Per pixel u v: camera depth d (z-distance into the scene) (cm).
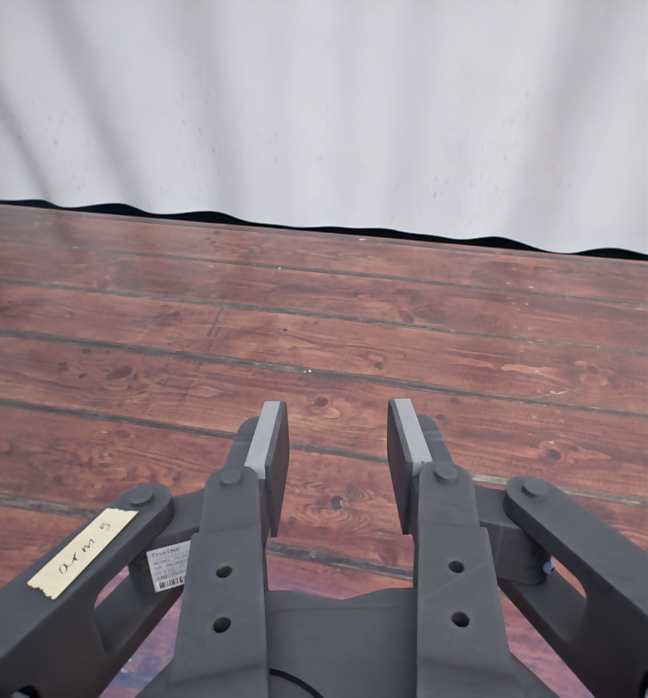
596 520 8.2
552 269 44.3
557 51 36.9
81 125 49.0
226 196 51.1
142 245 47.6
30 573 7.3
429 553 6.9
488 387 32.7
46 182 52.6
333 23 37.8
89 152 51.0
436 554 6.9
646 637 6.5
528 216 46.1
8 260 45.4
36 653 6.5
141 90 44.3
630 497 26.3
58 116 48.1
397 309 39.5
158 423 30.3
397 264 44.8
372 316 38.8
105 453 28.5
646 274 43.6
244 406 31.4
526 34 36.2
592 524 8.1
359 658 6.0
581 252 67.4
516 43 36.5
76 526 25.0
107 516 8.5
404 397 32.0
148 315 38.9
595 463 28.0
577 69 36.8
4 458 28.3
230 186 49.6
